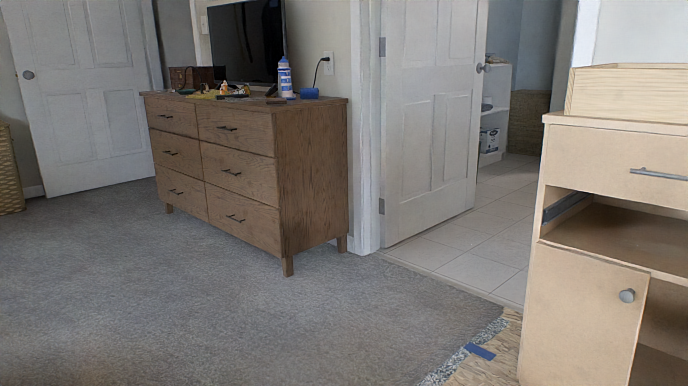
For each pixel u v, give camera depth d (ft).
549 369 4.116
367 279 7.077
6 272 7.575
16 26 10.239
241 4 7.912
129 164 12.662
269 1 7.347
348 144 7.531
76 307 6.472
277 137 6.450
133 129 12.564
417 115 7.940
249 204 7.295
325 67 7.474
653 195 3.219
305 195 7.053
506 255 7.784
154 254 8.131
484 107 13.055
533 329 4.138
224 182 7.721
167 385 4.909
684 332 4.538
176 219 9.826
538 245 3.917
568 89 3.536
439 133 8.515
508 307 6.227
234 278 7.202
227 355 5.374
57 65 10.984
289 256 7.079
